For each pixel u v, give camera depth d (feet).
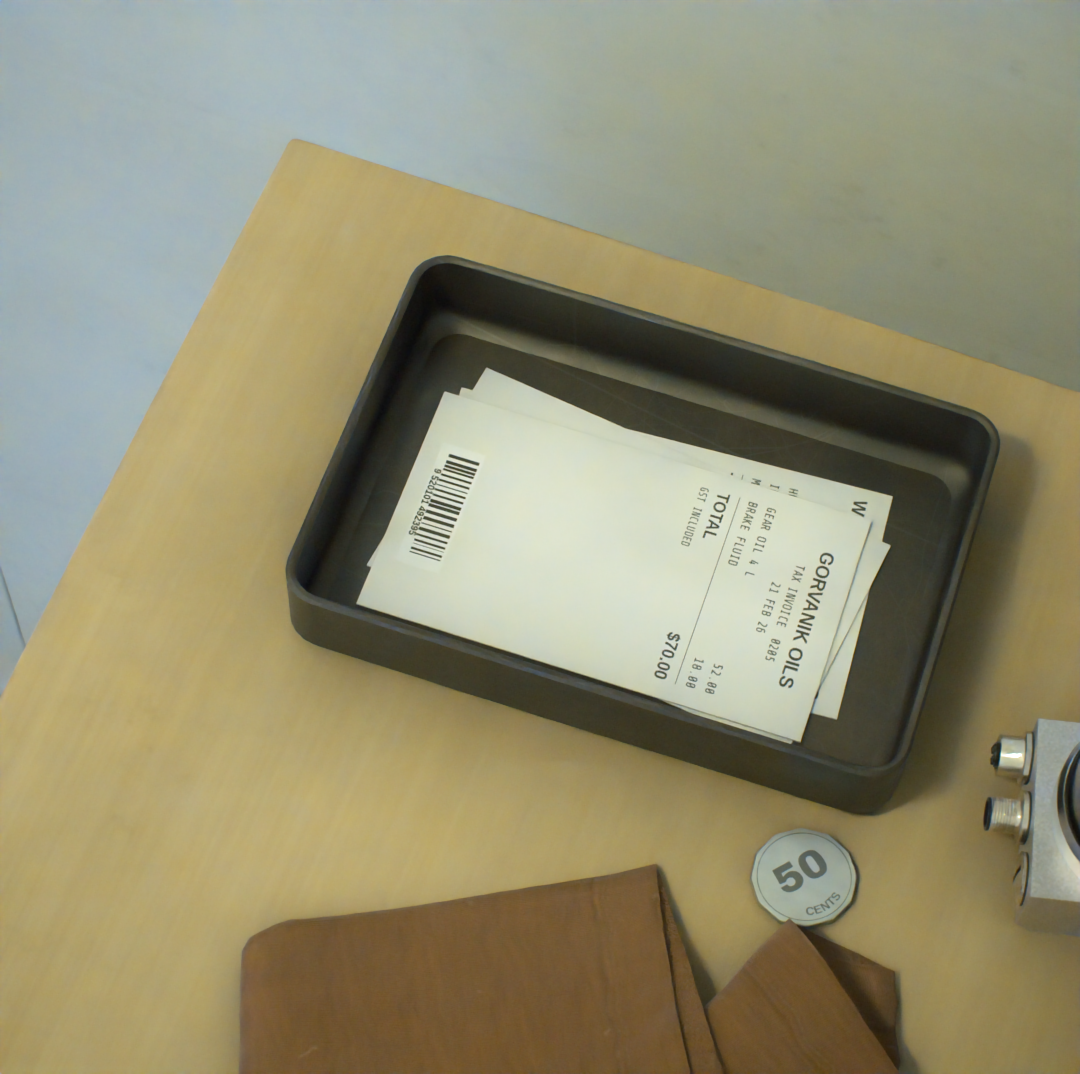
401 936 2.569
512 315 2.871
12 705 2.695
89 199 3.952
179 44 3.526
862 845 2.648
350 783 2.666
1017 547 2.808
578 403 2.860
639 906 2.591
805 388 2.807
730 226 3.435
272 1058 2.473
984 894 2.627
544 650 2.716
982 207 3.211
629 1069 2.465
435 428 2.832
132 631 2.737
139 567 2.771
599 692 2.595
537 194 3.530
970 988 2.581
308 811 2.651
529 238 2.972
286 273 2.943
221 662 2.724
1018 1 2.879
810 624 2.737
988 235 3.254
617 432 2.839
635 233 3.525
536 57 3.279
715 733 2.586
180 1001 2.556
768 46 3.101
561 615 2.735
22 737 2.679
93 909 2.597
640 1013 2.510
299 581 2.693
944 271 3.349
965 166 3.157
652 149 3.355
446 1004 2.528
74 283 4.187
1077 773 2.511
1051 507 2.831
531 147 3.444
